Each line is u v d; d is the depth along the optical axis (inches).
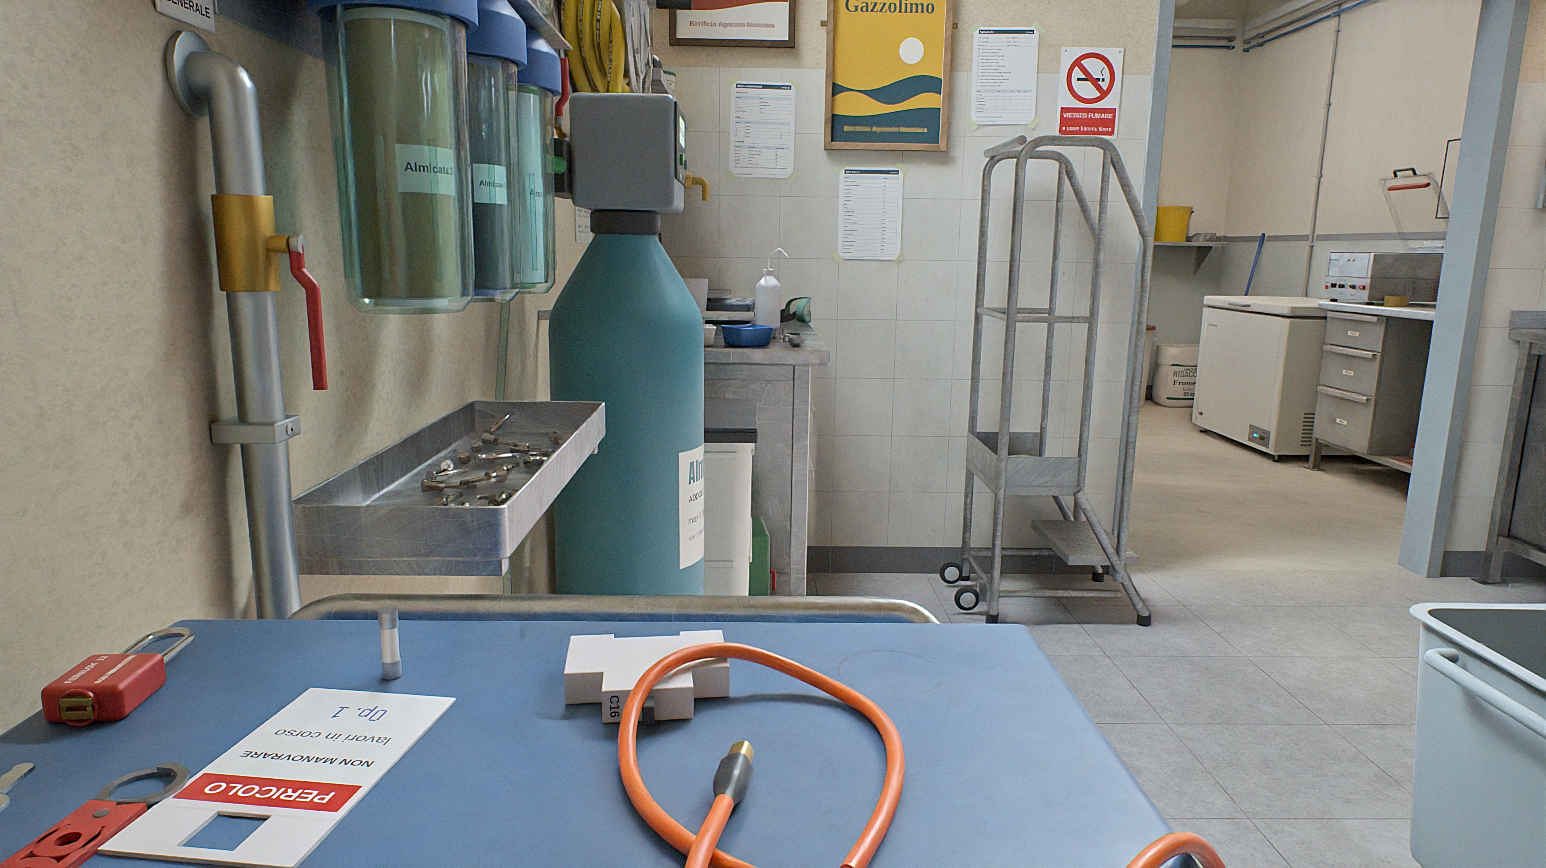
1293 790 81.56
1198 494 181.64
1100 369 129.71
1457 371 130.35
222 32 29.16
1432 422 135.01
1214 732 91.26
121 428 24.66
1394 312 175.71
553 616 26.04
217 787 16.19
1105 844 15.13
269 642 22.28
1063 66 121.83
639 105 57.07
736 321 114.86
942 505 133.01
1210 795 80.62
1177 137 282.04
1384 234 214.15
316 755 17.24
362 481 39.06
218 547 29.22
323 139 36.09
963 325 128.17
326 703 19.19
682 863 14.51
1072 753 17.86
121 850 14.50
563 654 21.86
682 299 61.52
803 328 112.05
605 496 61.00
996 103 122.62
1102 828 15.55
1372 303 185.38
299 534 32.61
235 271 27.79
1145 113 123.30
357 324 39.37
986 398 130.17
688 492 63.27
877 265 126.38
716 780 15.97
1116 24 121.10
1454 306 131.01
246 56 30.56
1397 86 210.67
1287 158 253.75
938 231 125.68
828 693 19.78
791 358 89.06
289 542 30.02
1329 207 235.06
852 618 26.23
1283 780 83.09
